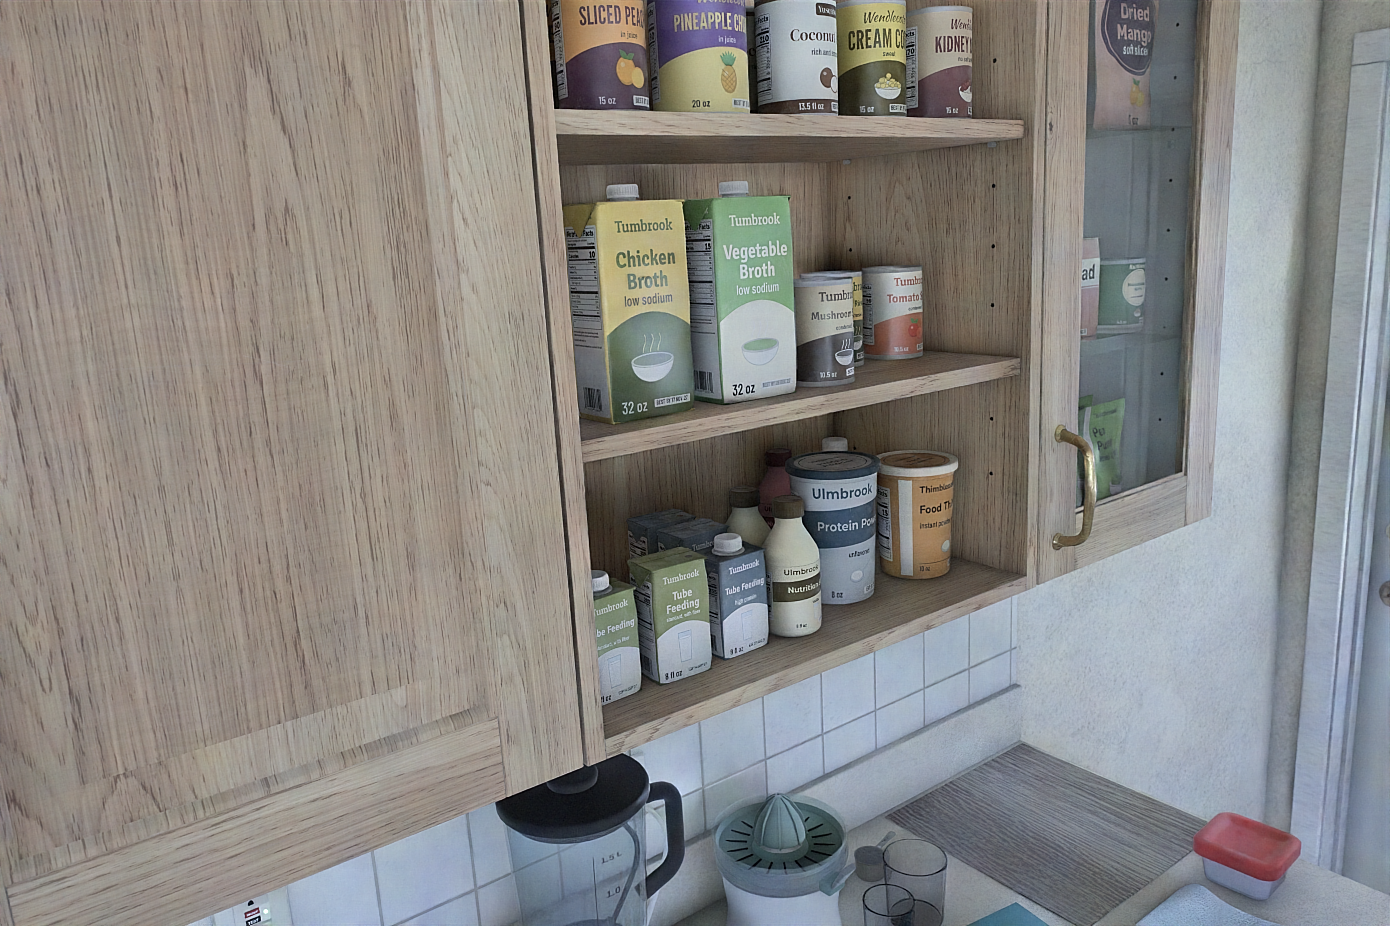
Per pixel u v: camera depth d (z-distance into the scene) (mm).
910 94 1060
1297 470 2250
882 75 986
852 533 1094
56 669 602
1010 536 1176
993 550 1199
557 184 748
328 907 1063
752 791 1406
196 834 662
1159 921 1257
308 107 640
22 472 578
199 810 663
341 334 672
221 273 624
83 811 625
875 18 974
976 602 1118
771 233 928
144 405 609
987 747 1697
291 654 683
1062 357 1148
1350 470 2154
